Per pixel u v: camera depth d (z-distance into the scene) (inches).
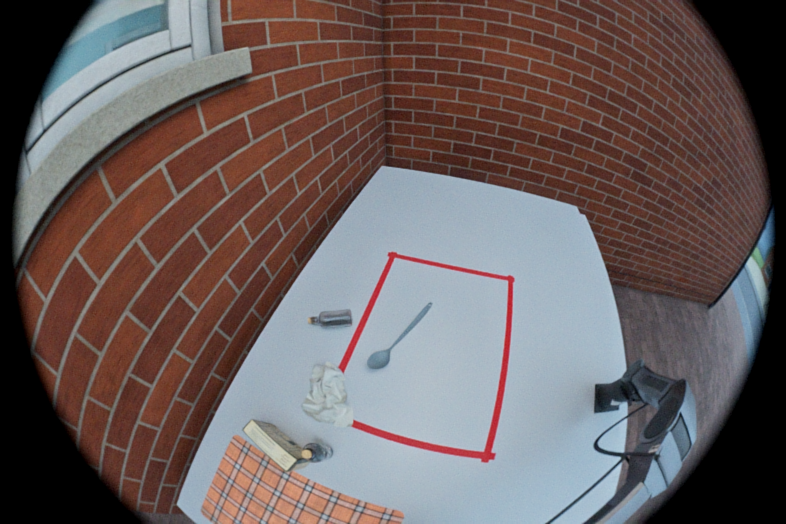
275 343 18.62
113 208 7.09
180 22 6.80
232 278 19.31
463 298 22.25
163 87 7.61
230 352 19.26
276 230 24.83
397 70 40.28
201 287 15.65
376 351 18.58
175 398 11.32
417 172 40.34
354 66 30.76
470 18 28.76
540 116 36.99
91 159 4.35
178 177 11.97
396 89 43.24
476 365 17.26
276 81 18.30
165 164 10.58
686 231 31.20
